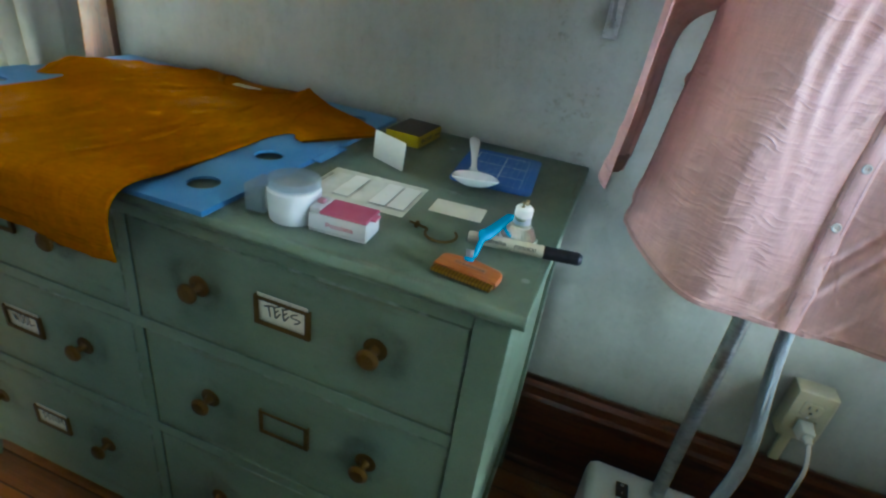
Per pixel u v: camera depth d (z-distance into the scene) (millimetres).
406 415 664
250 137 846
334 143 885
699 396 947
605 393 1210
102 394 897
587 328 1157
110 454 973
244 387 755
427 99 1070
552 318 1177
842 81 531
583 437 1258
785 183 584
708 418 1145
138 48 1268
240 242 639
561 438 1282
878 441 1037
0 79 966
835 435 1062
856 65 521
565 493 1294
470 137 1071
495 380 590
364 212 624
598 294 1115
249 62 1178
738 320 864
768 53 538
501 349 570
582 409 1229
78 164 653
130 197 653
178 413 841
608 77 937
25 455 1194
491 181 755
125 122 825
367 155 878
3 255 827
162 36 1230
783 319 652
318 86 1143
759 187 588
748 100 562
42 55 1143
